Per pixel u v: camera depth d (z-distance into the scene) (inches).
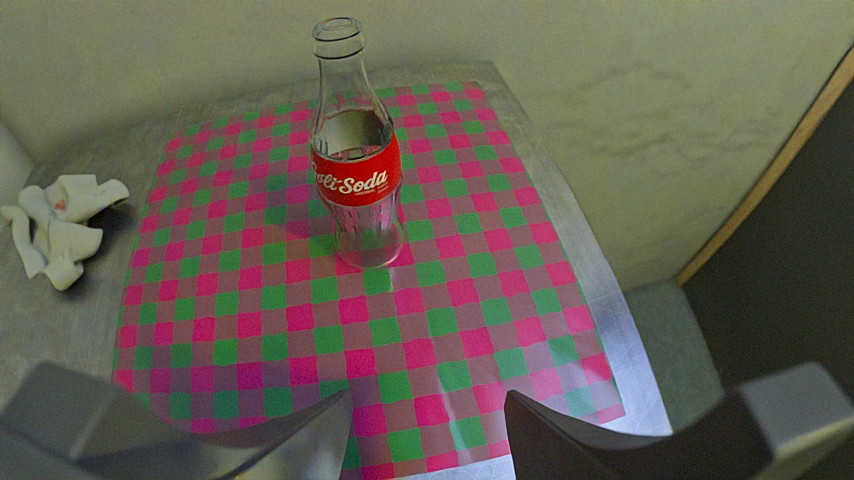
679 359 48.46
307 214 12.25
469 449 8.23
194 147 14.45
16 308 9.77
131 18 12.36
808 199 27.93
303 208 12.40
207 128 15.15
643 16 17.18
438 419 8.68
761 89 22.46
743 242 40.42
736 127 26.50
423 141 14.20
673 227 40.54
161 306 10.24
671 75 21.13
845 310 23.20
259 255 11.34
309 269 11.07
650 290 55.60
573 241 11.67
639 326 52.13
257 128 14.92
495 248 11.49
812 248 28.01
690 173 31.54
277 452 2.73
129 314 10.02
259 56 16.48
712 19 16.98
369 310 10.35
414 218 12.12
